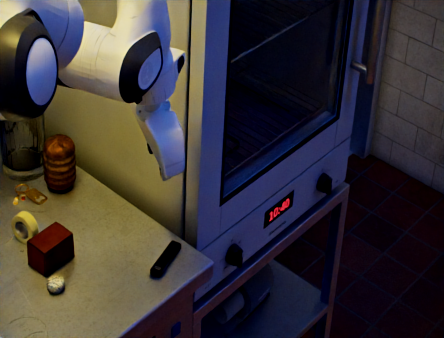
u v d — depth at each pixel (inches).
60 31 47.68
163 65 60.85
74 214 75.60
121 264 71.29
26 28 41.97
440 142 140.72
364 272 129.00
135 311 67.51
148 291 69.18
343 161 90.53
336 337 119.07
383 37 139.92
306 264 129.51
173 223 75.85
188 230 74.94
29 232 71.53
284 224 85.50
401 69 141.05
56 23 47.20
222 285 80.53
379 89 145.17
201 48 66.62
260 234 82.58
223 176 74.30
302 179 85.15
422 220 138.53
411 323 121.75
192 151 71.22
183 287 69.91
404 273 129.22
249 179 77.92
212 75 68.28
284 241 85.91
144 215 75.99
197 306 78.39
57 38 47.68
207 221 74.86
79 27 49.39
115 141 77.47
